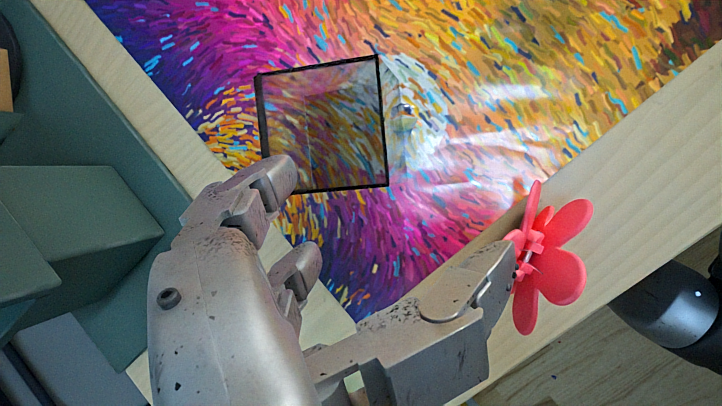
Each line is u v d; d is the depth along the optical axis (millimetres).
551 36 290
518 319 263
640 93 280
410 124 314
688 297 461
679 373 1100
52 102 386
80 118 381
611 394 1143
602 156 290
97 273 334
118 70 376
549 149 296
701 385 1090
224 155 358
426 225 322
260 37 341
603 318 1132
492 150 305
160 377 106
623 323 1121
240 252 136
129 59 373
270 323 117
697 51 271
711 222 278
